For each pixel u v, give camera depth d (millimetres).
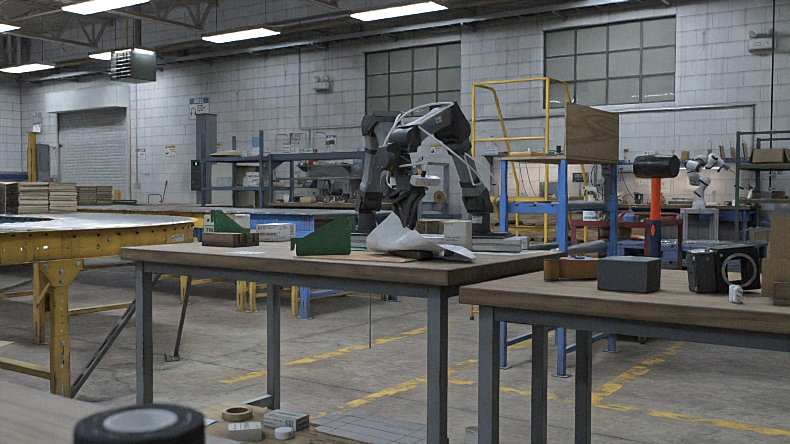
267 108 15165
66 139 18844
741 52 10355
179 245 2795
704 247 6869
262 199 9844
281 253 2450
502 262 2199
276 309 3218
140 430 330
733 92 10424
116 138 17766
